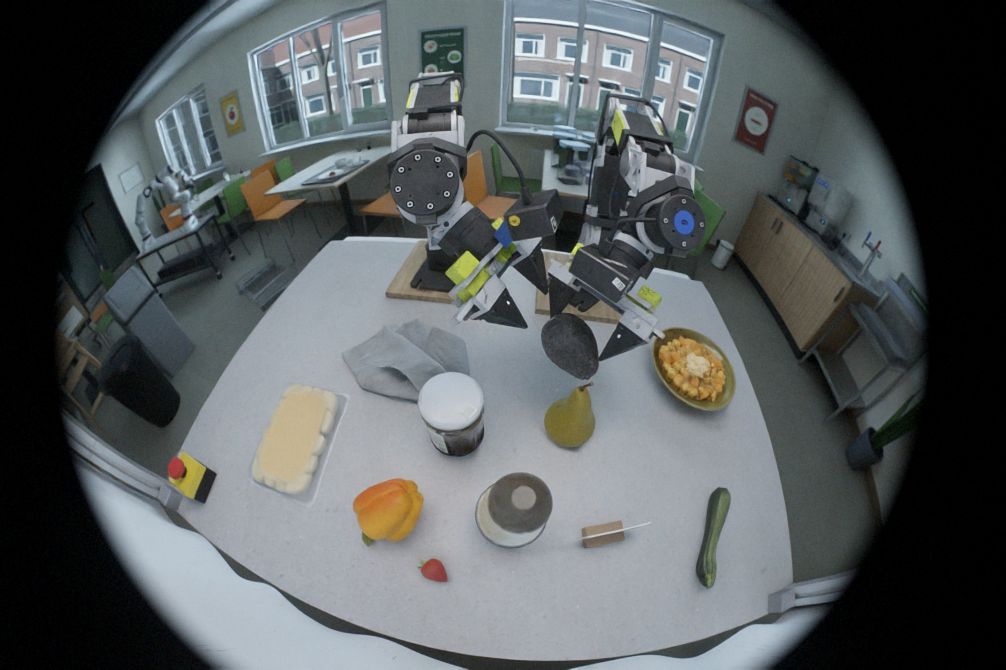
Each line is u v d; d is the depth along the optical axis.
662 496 0.379
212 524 0.287
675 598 0.261
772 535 0.288
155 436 1.045
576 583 0.299
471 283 0.319
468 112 2.282
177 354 1.400
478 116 2.302
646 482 0.398
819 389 1.434
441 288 0.666
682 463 0.414
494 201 2.055
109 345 1.484
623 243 0.346
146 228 1.557
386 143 2.589
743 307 2.078
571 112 2.185
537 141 2.408
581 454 0.437
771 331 1.880
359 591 0.277
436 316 0.642
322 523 0.339
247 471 0.370
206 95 1.862
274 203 2.241
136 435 0.996
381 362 0.527
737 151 1.899
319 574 0.283
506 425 0.473
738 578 0.255
